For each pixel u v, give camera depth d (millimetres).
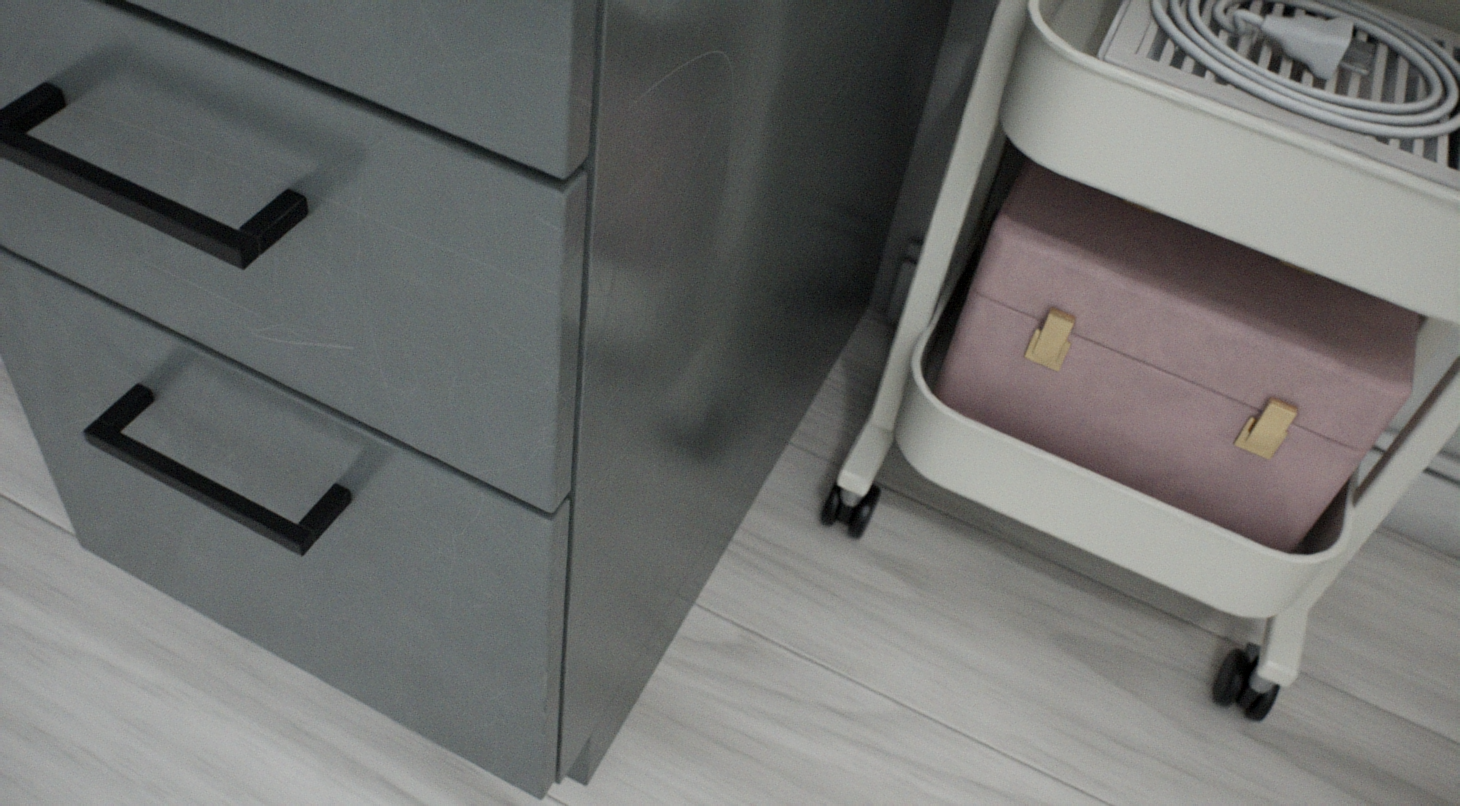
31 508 984
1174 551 867
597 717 825
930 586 1039
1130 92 672
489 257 473
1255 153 662
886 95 903
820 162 786
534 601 624
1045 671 996
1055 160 719
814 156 764
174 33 474
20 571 945
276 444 640
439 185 460
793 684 961
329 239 510
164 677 902
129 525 797
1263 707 957
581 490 586
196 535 759
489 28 402
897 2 811
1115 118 685
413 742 892
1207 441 842
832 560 1045
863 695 961
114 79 507
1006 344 867
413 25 415
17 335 697
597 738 852
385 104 445
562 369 502
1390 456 828
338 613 737
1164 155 686
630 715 927
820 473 1107
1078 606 1043
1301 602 937
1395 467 826
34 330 683
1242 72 695
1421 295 669
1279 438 804
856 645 991
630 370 583
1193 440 847
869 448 1004
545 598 617
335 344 557
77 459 768
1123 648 1019
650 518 740
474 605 655
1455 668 1045
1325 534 886
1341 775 962
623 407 596
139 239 575
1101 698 985
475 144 449
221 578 784
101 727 870
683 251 586
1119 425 868
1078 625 1030
